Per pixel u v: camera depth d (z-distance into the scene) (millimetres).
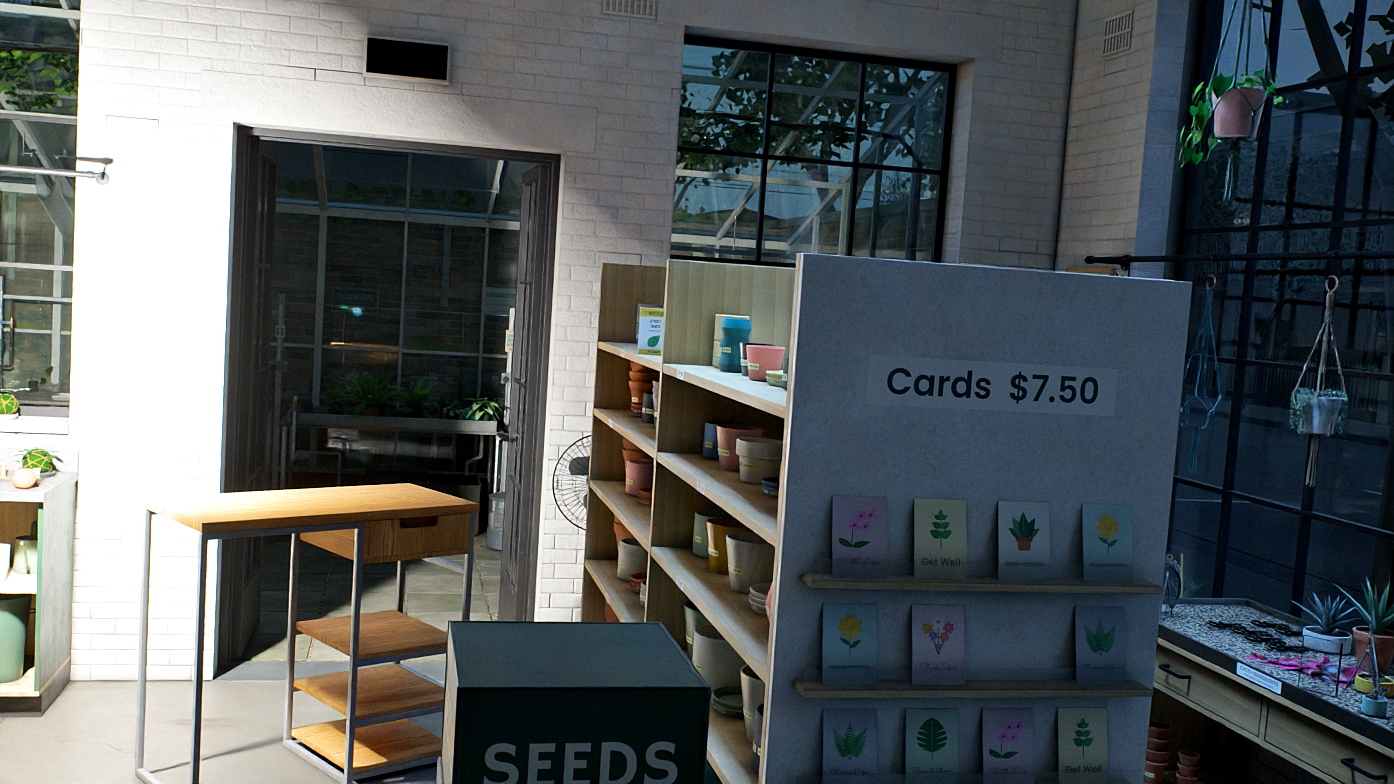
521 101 5756
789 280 3600
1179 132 5688
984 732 2506
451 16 5663
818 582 2348
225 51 5480
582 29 5788
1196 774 4713
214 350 5584
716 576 3265
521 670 1082
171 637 5659
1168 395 2534
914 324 2408
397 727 5098
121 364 5512
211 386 5597
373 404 9056
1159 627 4299
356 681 4616
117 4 5374
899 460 2427
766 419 3624
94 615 5583
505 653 1128
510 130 5758
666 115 5904
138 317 5507
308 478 9635
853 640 2425
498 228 9780
